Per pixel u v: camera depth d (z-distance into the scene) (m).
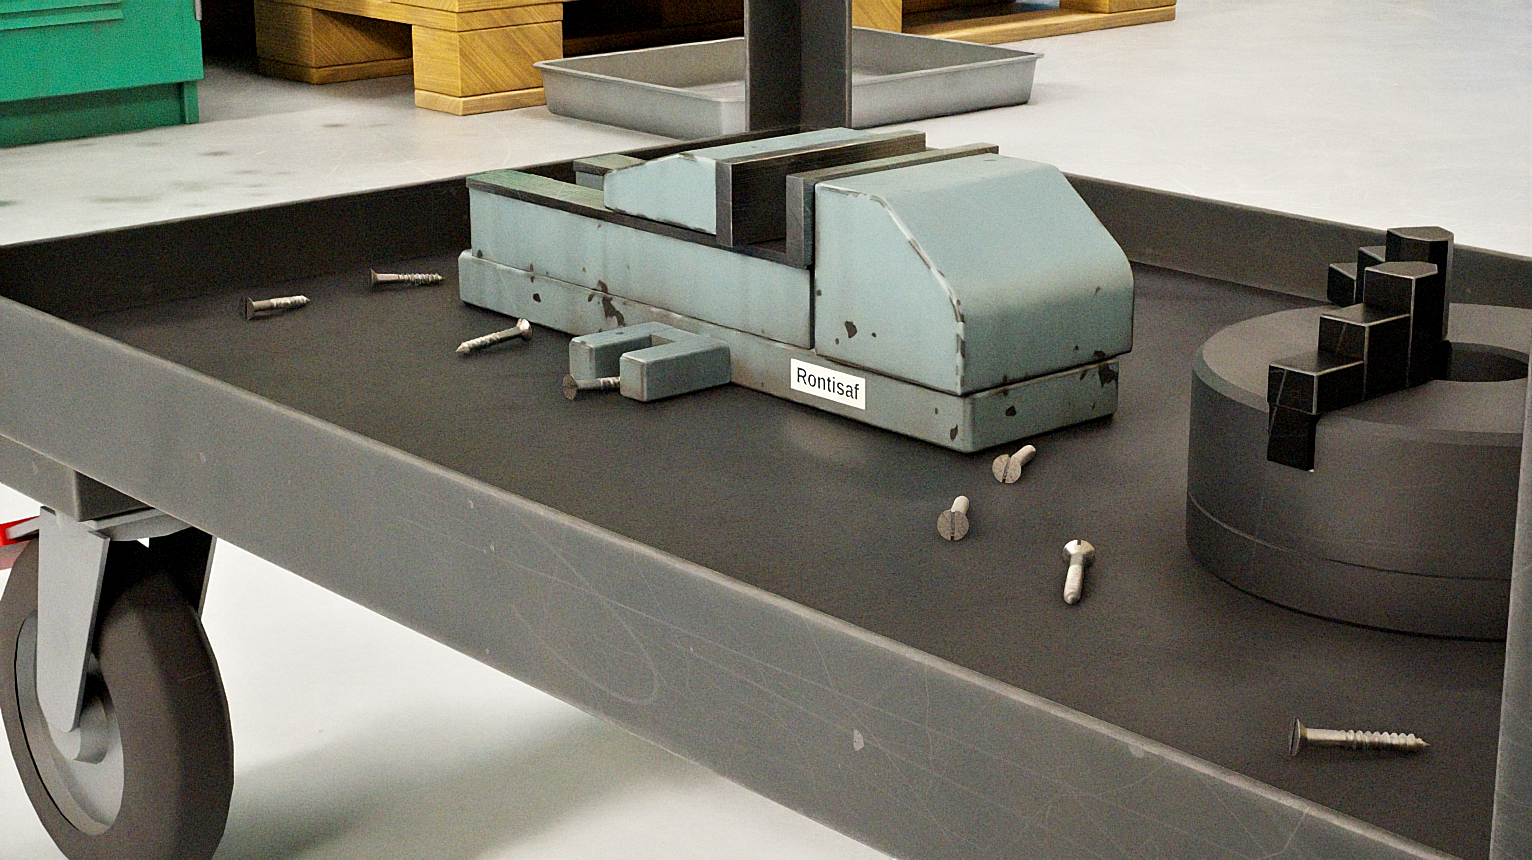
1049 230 0.925
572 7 4.009
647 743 1.265
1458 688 0.691
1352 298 0.836
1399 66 3.416
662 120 2.914
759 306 0.967
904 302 0.898
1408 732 0.663
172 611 1.048
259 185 2.662
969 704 0.610
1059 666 0.709
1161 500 0.850
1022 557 0.796
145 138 2.938
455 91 3.068
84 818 1.110
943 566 0.788
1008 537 0.815
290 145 2.888
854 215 0.909
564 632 0.735
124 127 2.986
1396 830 0.607
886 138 0.997
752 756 0.679
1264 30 3.766
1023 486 0.866
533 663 0.750
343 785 1.219
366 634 1.411
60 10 2.869
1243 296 1.127
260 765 1.242
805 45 1.347
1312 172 2.696
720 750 0.689
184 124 3.029
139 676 1.035
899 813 0.638
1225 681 0.697
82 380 0.943
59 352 0.953
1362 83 3.276
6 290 1.082
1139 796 0.574
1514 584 0.483
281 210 1.161
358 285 1.158
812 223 0.926
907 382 0.912
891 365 0.909
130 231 1.114
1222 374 0.769
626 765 1.239
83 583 1.034
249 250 1.154
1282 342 0.805
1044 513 0.838
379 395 0.980
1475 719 0.671
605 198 1.021
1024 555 0.798
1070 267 0.916
